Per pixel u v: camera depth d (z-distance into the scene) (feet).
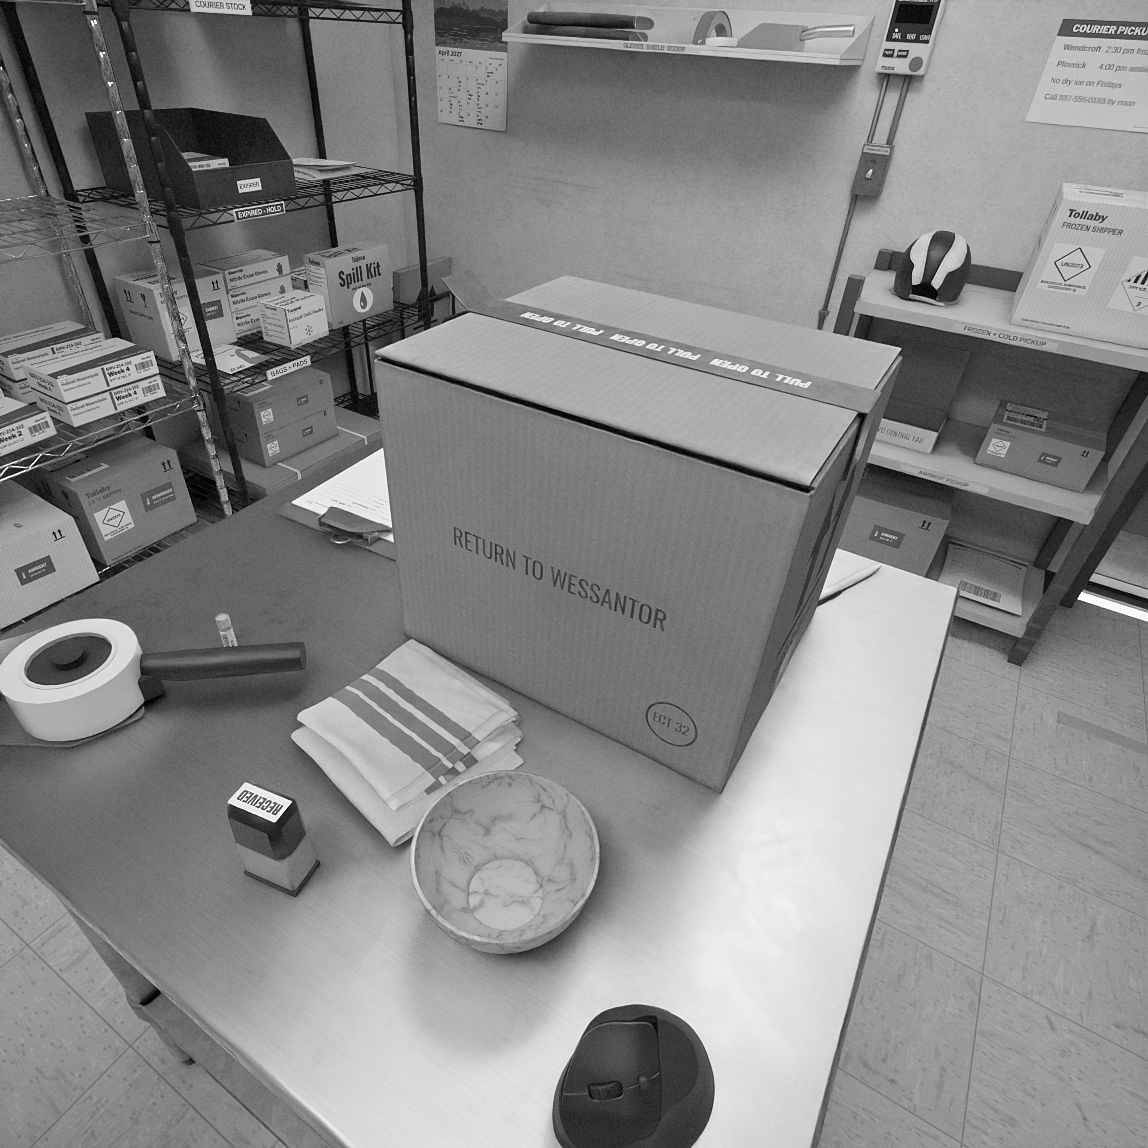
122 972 3.152
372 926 1.687
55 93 5.761
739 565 1.605
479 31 7.682
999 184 6.063
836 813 2.000
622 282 8.272
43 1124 3.608
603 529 1.763
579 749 2.134
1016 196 6.044
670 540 1.673
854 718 2.287
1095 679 6.606
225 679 2.286
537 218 8.427
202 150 6.682
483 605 2.160
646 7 6.757
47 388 5.431
